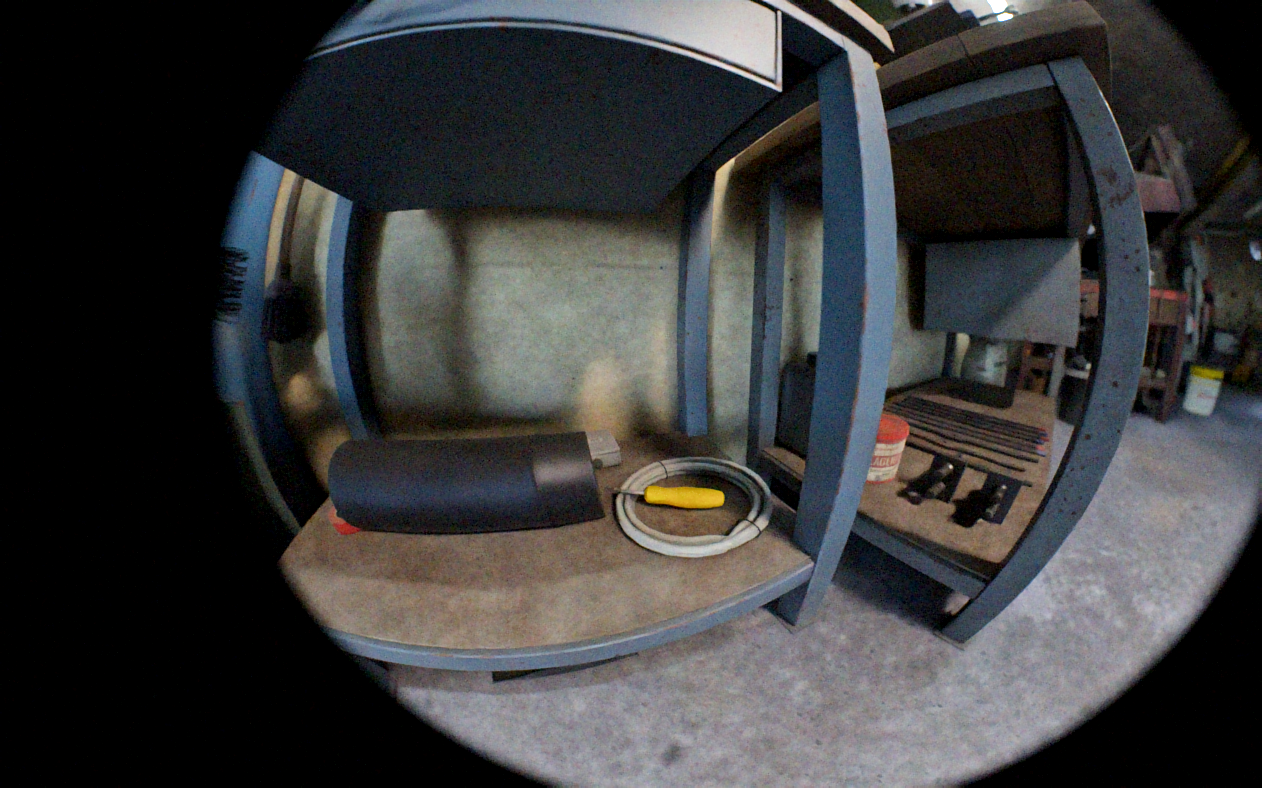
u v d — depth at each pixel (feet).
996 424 2.064
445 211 0.893
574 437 0.857
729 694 0.426
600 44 0.250
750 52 0.370
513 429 1.268
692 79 0.388
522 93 0.315
